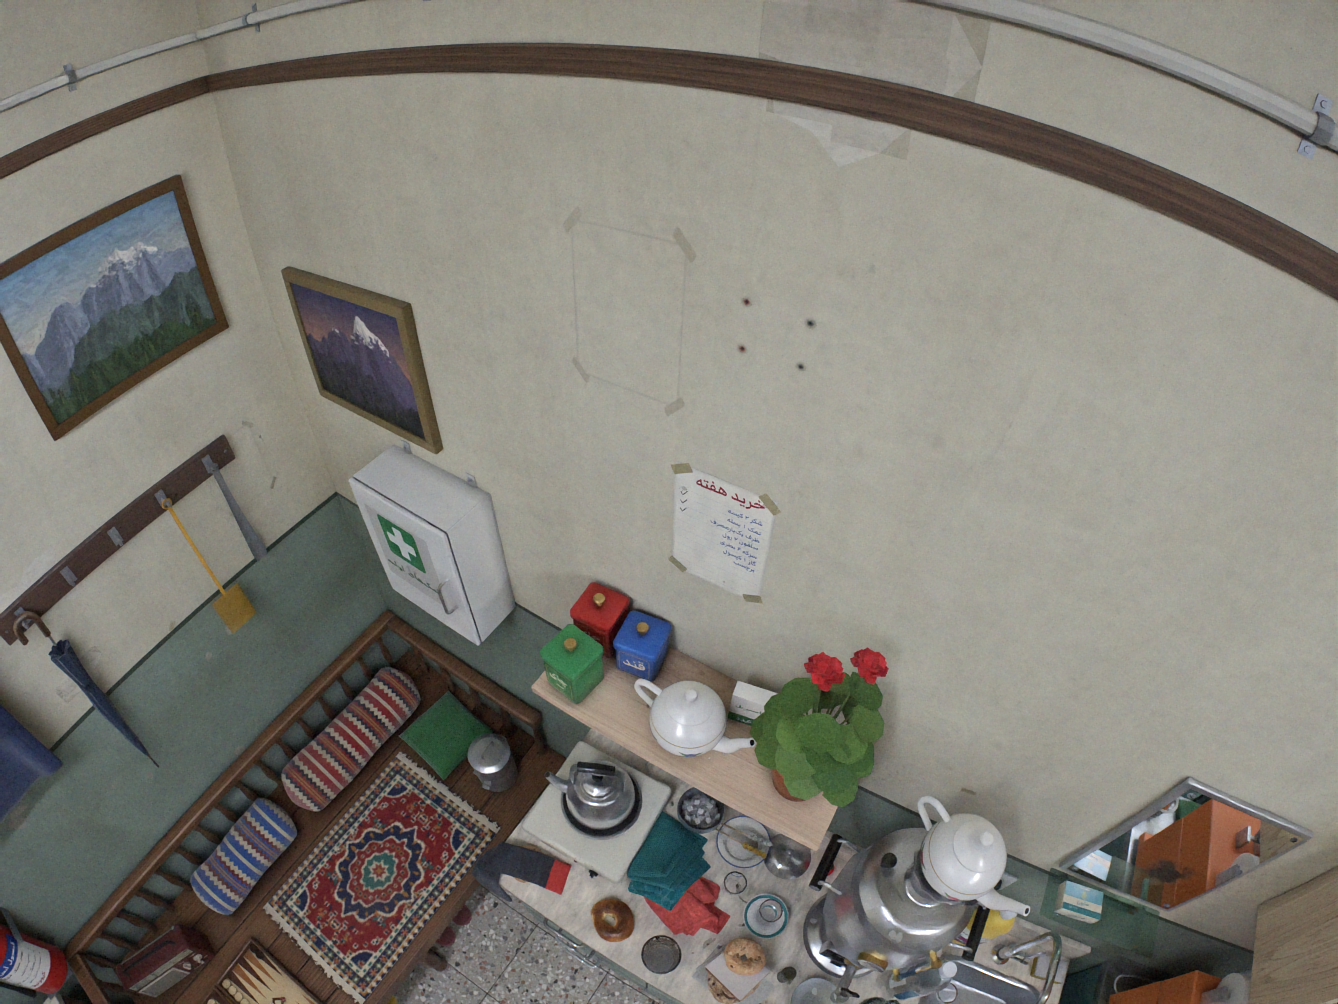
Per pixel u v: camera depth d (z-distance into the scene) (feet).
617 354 2.739
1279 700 1.898
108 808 4.031
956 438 2.137
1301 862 2.216
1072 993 3.940
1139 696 2.309
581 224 2.399
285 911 5.045
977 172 1.567
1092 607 2.211
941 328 1.927
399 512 3.882
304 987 4.519
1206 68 1.009
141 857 4.448
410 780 6.232
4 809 2.849
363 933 5.036
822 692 3.081
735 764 3.439
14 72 1.848
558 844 4.456
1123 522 1.944
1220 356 1.455
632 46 1.794
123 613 3.868
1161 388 1.620
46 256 2.504
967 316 1.854
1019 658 2.566
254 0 2.385
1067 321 1.681
